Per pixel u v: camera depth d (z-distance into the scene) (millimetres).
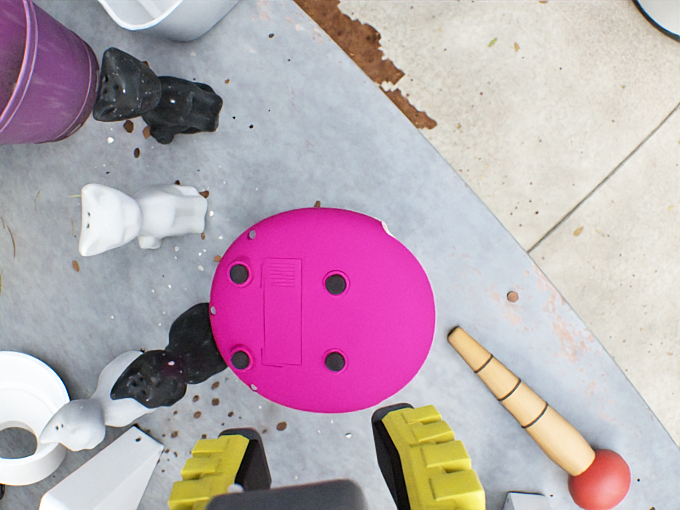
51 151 377
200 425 376
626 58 1106
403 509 112
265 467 157
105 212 261
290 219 289
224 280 294
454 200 341
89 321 382
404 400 354
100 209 260
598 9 1105
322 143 349
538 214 1160
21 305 391
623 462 309
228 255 296
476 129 1165
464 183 340
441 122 1174
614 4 1098
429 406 154
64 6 368
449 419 351
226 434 155
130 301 376
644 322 1142
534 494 347
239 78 354
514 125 1154
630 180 1126
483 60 1152
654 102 1104
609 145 1127
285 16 347
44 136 339
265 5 348
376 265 276
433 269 346
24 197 383
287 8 346
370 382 282
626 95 1113
